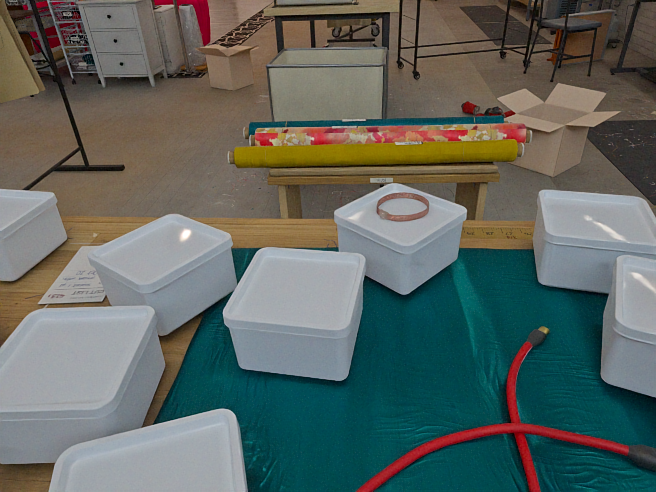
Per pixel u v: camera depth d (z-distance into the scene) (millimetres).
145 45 4871
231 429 334
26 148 3682
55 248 677
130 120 4165
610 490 366
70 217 763
